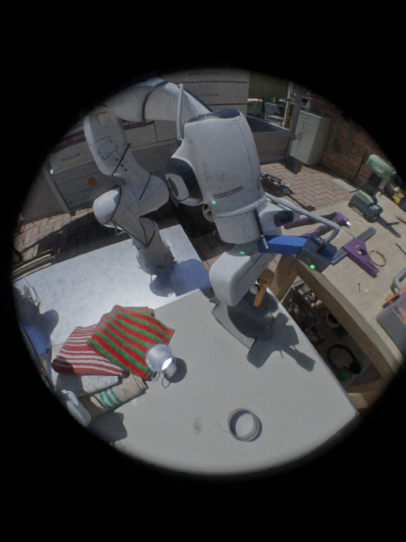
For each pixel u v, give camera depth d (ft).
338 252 1.674
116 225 1.799
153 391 1.485
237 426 1.325
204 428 1.323
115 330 1.615
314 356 1.676
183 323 1.881
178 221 6.588
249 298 2.034
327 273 1.566
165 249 2.518
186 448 1.223
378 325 1.255
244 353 1.703
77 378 1.326
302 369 1.606
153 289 2.477
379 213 2.028
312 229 1.939
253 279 1.099
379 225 2.048
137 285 2.513
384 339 1.184
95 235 6.130
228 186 0.735
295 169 5.803
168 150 4.269
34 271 4.605
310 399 1.444
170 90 0.907
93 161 3.602
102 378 1.362
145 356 1.419
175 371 1.596
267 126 6.026
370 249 1.771
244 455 1.193
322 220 0.685
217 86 3.486
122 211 1.713
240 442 1.258
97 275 2.610
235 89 3.677
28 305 2.084
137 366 1.493
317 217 0.701
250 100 14.596
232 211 0.808
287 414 1.379
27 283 2.394
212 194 0.804
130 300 2.366
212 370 1.608
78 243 5.885
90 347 1.383
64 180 3.603
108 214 1.656
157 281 2.559
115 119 1.388
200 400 1.454
